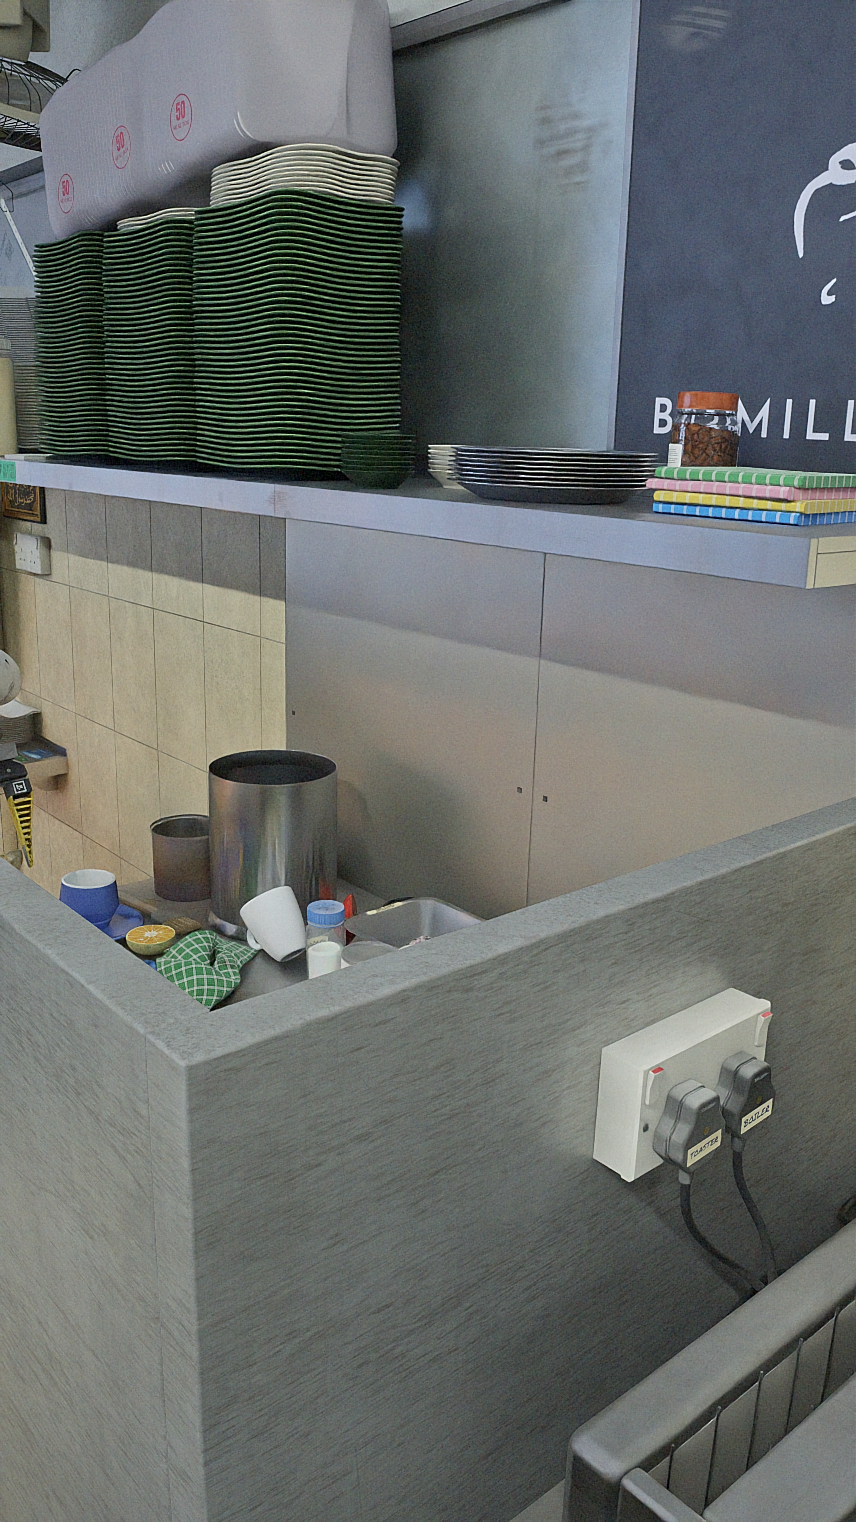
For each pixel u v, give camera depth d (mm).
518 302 1569
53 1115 712
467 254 1626
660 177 1354
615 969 777
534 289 1545
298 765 1891
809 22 1186
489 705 1704
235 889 1759
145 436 1751
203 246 1562
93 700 2705
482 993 695
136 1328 667
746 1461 667
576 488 1206
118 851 2730
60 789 2931
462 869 1807
